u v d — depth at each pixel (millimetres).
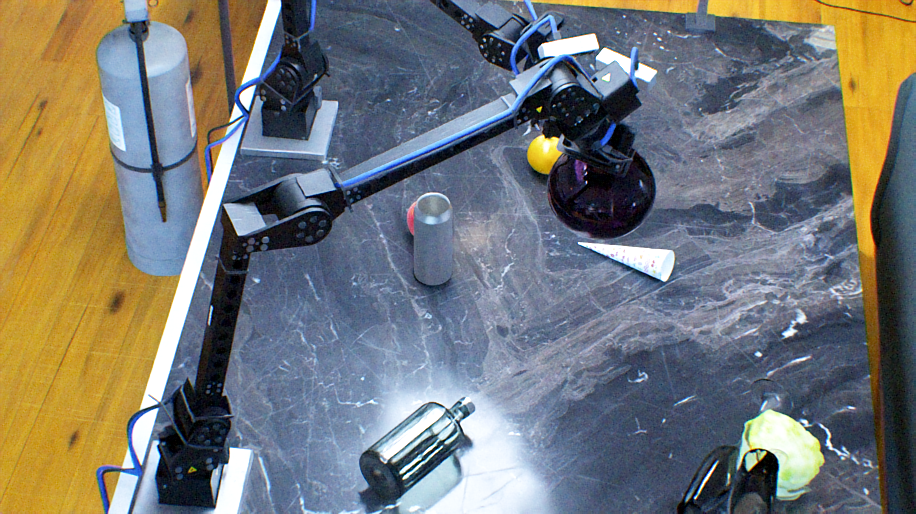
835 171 3158
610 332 2852
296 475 2623
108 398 3681
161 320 3855
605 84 2359
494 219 3052
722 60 3403
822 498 2596
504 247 3000
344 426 2696
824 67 3391
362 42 3434
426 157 2270
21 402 3669
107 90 3609
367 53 3407
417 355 2810
